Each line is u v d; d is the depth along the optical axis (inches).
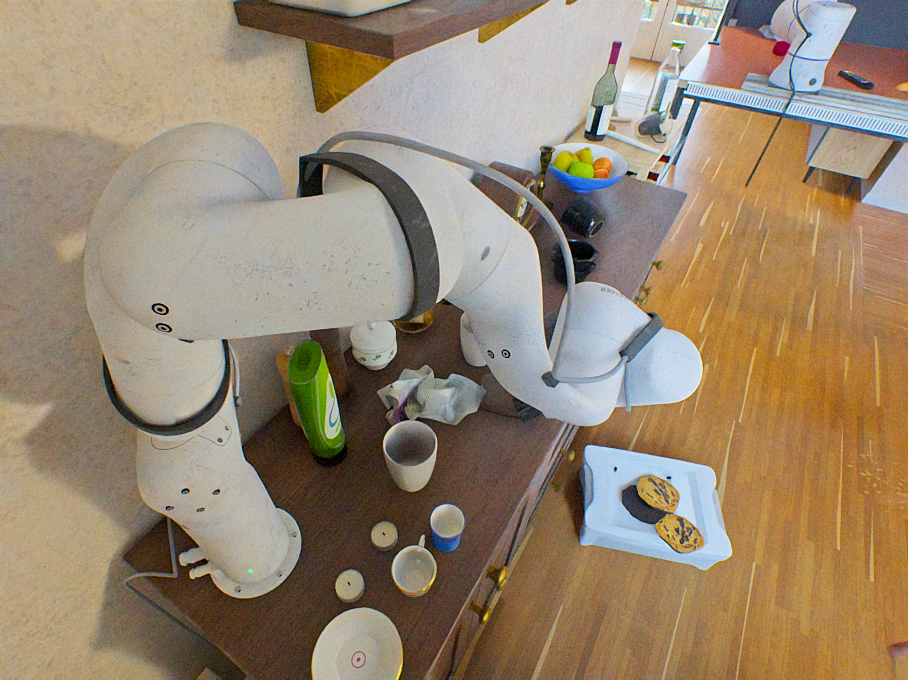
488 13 21.81
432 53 33.37
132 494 26.17
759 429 74.13
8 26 14.72
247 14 20.14
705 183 132.17
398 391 33.48
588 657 52.08
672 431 73.40
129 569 28.22
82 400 21.57
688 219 118.24
